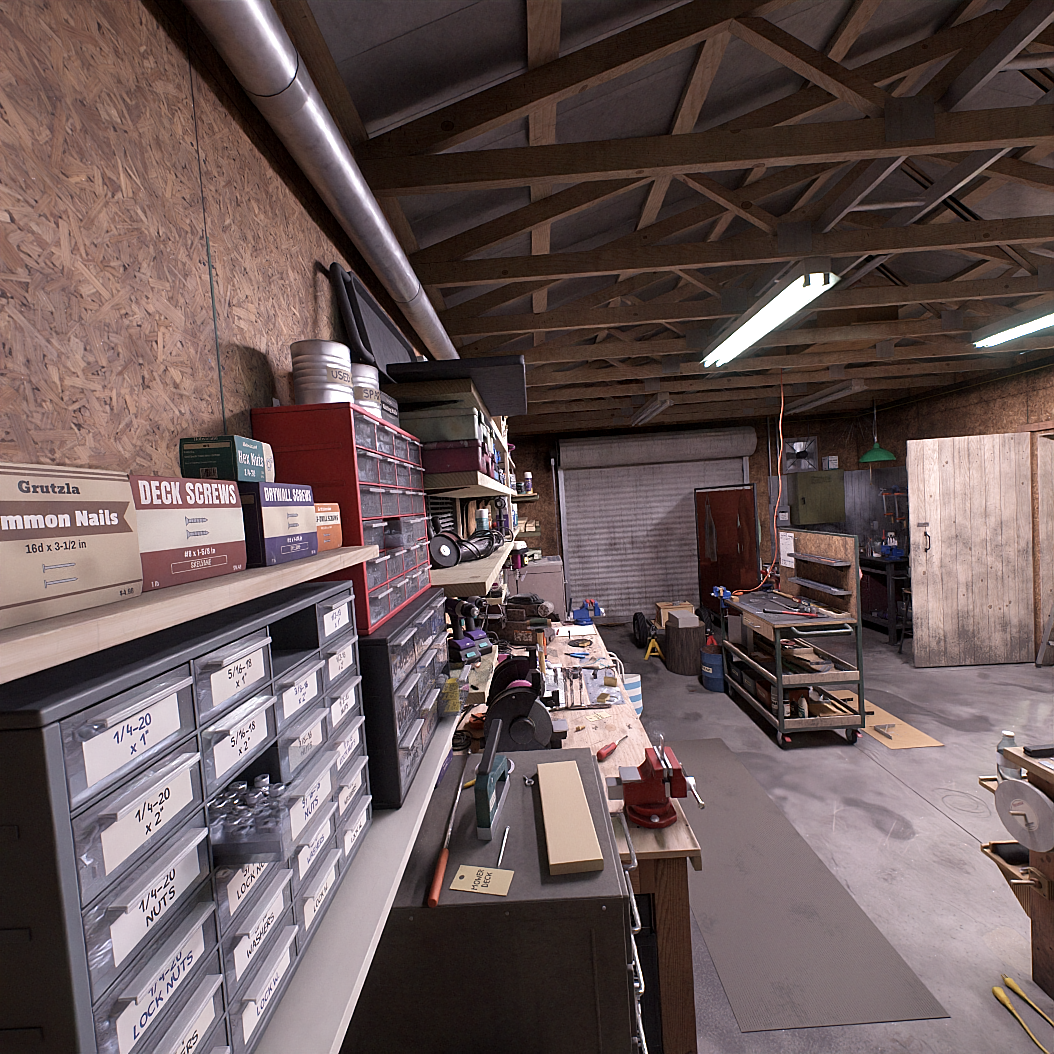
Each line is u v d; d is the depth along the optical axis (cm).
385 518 100.4
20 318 43.0
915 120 136.6
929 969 168.8
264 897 51.2
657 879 121.1
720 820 251.9
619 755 163.9
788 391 499.7
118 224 54.2
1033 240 198.1
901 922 187.4
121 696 39.0
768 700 338.5
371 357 113.8
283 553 54.0
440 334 188.5
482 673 159.5
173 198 63.2
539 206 198.6
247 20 64.5
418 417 124.2
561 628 331.0
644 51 136.9
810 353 378.6
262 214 84.9
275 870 51.0
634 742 171.9
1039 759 155.3
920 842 227.7
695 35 137.2
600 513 657.7
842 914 192.2
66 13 49.5
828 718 310.5
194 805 38.9
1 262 41.7
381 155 139.3
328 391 81.7
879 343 377.2
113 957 31.2
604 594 661.6
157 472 57.4
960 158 253.5
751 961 175.6
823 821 246.3
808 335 318.3
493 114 138.3
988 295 256.6
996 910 189.7
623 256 199.0
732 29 138.8
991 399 458.1
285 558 54.4
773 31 136.2
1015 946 174.9
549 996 73.6
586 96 160.2
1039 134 136.4
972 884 202.5
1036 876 157.1
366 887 61.8
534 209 198.7
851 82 136.5
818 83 139.6
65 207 48.0
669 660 469.1
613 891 73.6
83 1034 28.2
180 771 37.0
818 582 343.4
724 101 189.6
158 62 62.1
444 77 134.1
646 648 544.2
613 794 131.9
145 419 56.1
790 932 186.1
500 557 182.7
